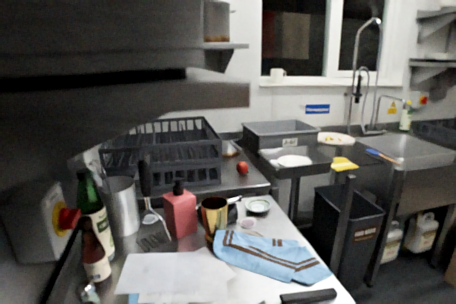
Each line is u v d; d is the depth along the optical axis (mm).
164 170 1104
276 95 1750
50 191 483
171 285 632
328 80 1935
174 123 1651
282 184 1985
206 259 729
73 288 617
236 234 814
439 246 1742
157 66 278
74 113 254
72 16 243
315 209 1790
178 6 264
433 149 1716
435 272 1772
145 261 716
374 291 1644
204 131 1563
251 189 1162
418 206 1494
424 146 1784
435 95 2024
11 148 309
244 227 875
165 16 264
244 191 1157
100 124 328
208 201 824
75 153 331
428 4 1798
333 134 1816
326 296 581
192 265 704
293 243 790
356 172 1825
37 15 236
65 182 660
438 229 1801
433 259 1792
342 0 1774
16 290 452
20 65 245
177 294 607
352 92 1787
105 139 335
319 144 1951
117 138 1434
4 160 312
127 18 256
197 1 266
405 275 1758
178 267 693
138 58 271
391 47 1972
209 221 771
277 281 650
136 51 269
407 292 1621
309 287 627
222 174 1278
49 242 465
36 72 251
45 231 457
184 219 809
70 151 329
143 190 727
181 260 722
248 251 741
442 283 1679
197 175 1145
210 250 767
